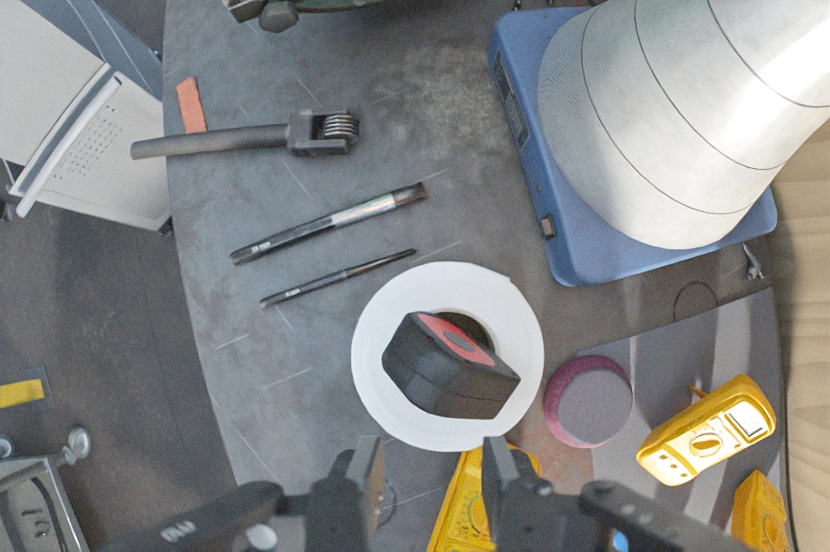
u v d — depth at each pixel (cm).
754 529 32.9
